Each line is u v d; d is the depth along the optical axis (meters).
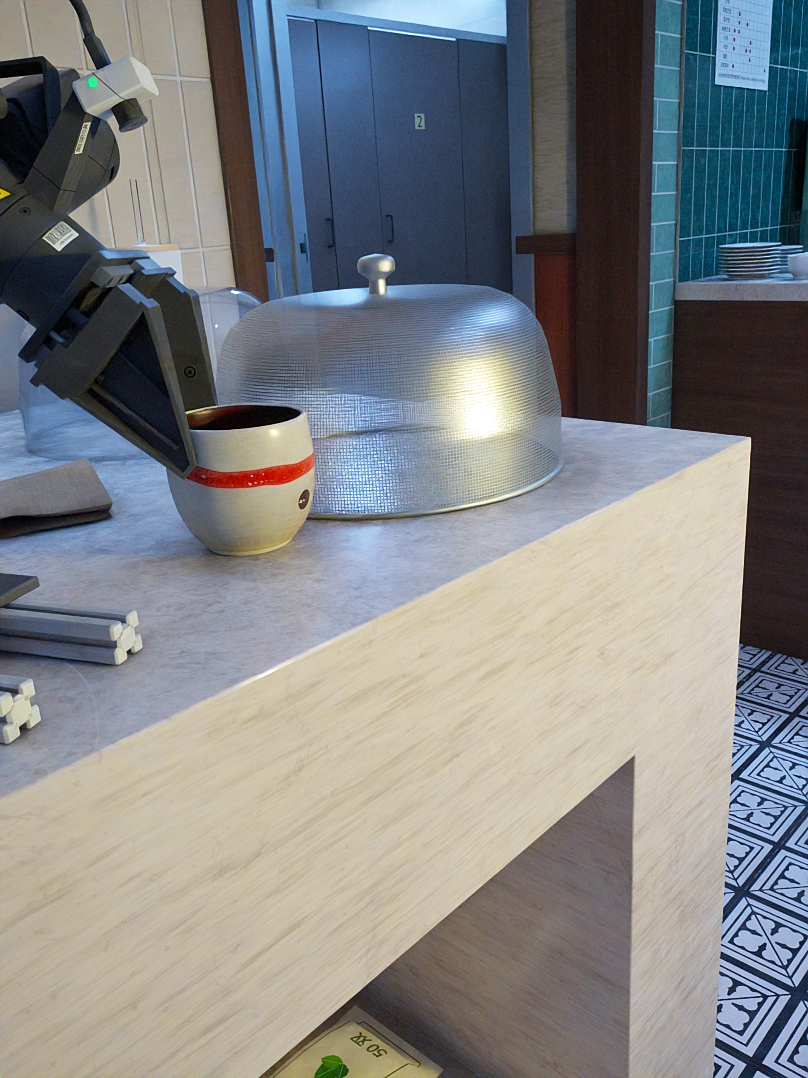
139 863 0.380
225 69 1.232
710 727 0.804
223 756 0.403
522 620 0.556
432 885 0.537
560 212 2.219
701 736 0.792
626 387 2.193
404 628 0.477
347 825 0.472
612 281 2.140
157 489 0.721
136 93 0.497
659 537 0.668
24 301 0.512
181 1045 0.415
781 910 1.489
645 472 0.677
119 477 0.765
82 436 0.936
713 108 2.203
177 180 1.219
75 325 0.530
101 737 0.367
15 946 0.345
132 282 0.525
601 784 0.736
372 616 0.462
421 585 0.497
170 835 0.389
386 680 0.474
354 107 4.355
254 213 1.306
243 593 0.503
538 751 0.598
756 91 2.348
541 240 2.260
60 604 0.449
